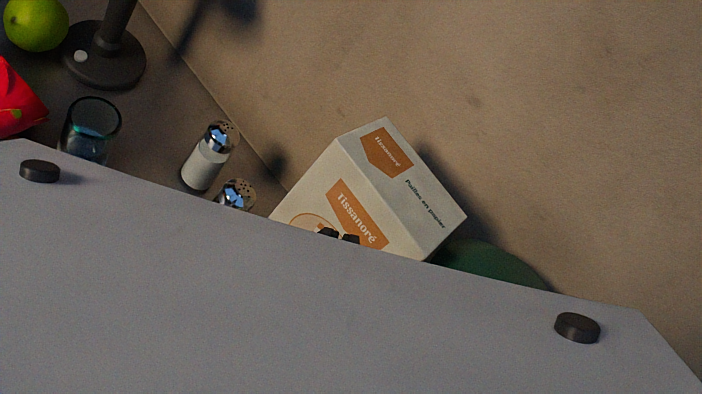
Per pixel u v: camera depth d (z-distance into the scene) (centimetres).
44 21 55.3
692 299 38.3
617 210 41.5
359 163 40.2
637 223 40.6
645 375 5.4
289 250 7.6
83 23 64.2
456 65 48.0
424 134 51.4
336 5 54.5
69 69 59.3
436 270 8.0
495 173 47.7
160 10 71.6
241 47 63.8
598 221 42.6
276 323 5.4
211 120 65.8
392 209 38.5
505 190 47.4
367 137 42.6
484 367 5.3
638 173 39.9
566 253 44.9
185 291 5.7
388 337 5.6
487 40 45.8
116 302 5.1
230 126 54.4
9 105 46.0
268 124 63.7
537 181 45.4
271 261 7.1
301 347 5.1
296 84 59.8
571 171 43.4
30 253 5.5
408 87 51.4
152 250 6.5
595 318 7.1
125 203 7.8
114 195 8.1
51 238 6.0
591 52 40.6
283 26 59.2
